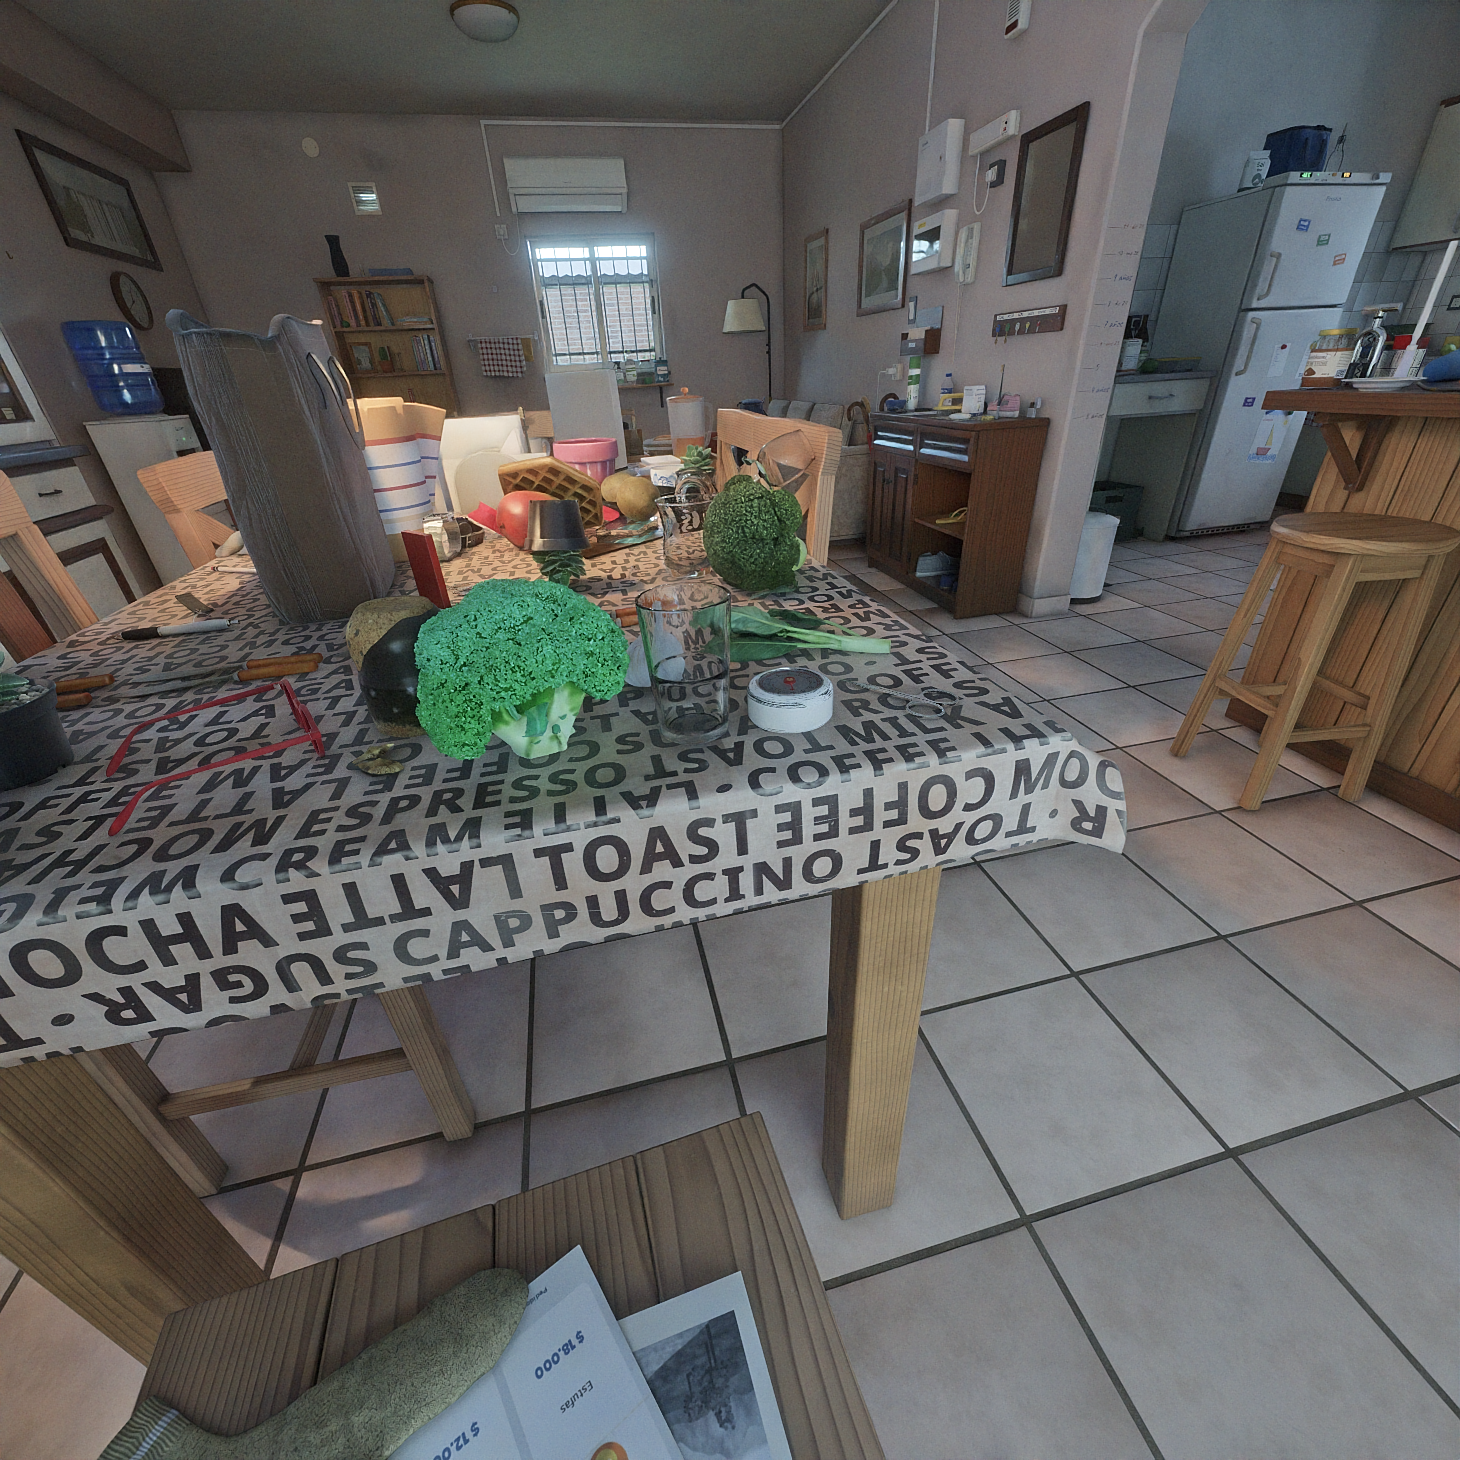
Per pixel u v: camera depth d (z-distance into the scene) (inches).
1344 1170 36.36
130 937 14.96
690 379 211.69
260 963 15.95
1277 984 47.14
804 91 166.95
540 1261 19.28
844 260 162.09
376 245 178.29
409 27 127.31
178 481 47.23
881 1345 30.81
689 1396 16.37
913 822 18.84
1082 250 91.47
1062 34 89.05
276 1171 39.01
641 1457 15.44
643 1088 42.46
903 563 129.54
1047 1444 27.77
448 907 16.55
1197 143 136.39
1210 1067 41.89
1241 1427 27.93
